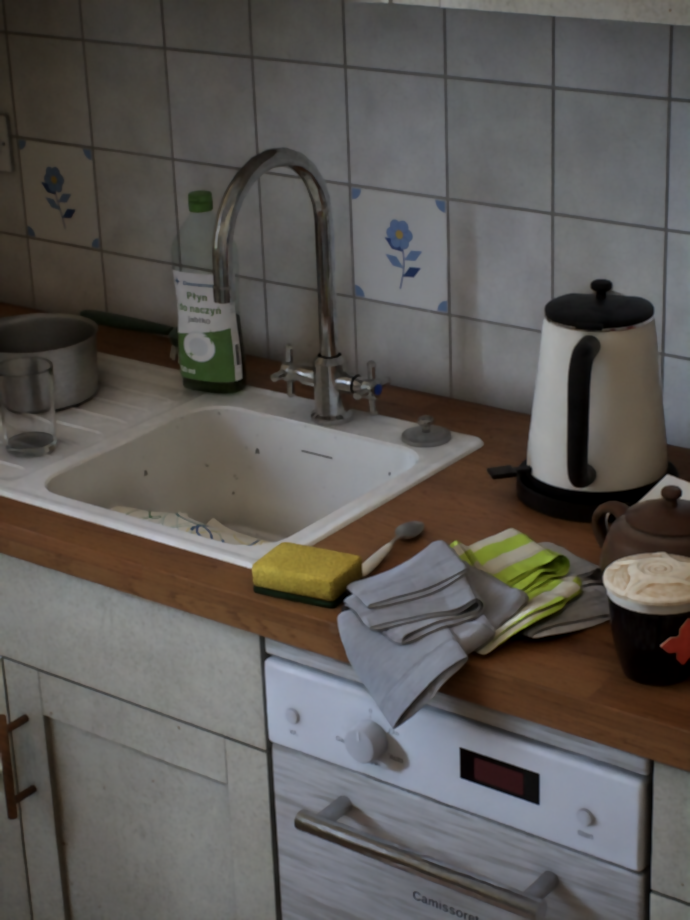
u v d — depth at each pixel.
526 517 2.109
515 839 1.858
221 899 2.173
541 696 1.758
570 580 1.902
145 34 2.582
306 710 1.969
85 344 2.483
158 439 2.411
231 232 2.162
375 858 1.896
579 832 1.800
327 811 1.956
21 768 2.309
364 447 2.346
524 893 1.808
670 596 1.697
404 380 2.507
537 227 2.306
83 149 2.722
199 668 2.057
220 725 2.066
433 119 2.346
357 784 1.965
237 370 2.489
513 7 1.865
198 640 2.043
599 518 1.938
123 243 2.735
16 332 2.588
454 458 2.267
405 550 2.041
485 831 1.878
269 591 1.948
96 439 2.389
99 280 2.789
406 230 2.425
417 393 2.488
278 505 2.456
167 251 2.688
